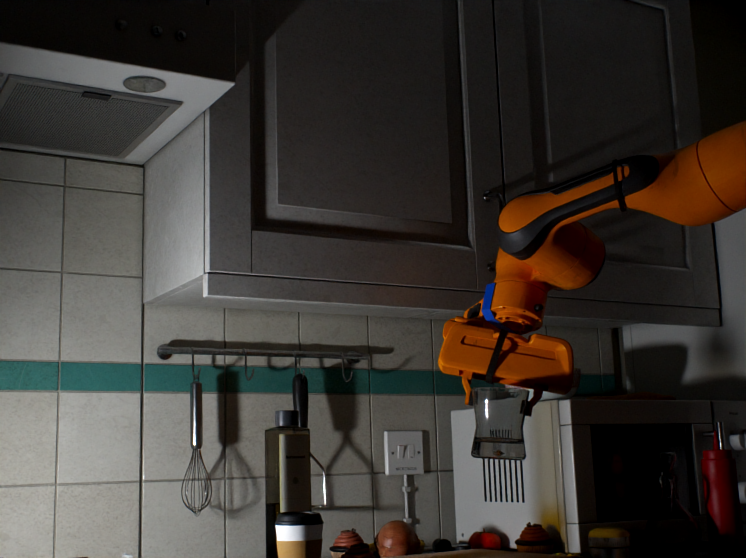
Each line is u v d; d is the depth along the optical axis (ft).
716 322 6.691
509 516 5.968
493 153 5.976
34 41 4.299
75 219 5.697
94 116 5.067
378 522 6.307
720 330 6.735
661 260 6.552
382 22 5.746
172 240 5.428
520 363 4.902
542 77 6.302
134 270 5.815
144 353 5.759
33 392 5.411
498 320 5.051
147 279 5.764
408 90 5.751
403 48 5.788
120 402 5.635
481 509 6.209
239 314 6.094
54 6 4.371
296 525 4.349
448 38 5.983
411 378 6.623
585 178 4.620
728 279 6.707
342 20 5.610
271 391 6.106
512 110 6.113
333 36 5.560
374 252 5.432
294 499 4.689
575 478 5.507
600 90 6.530
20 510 5.270
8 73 4.545
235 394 5.986
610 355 7.535
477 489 6.259
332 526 6.145
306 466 4.757
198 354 5.819
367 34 5.678
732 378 6.622
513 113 6.113
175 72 4.604
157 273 5.613
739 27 9.072
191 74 4.641
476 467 6.284
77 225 5.697
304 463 4.753
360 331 6.494
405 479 6.428
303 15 5.486
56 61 4.429
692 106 6.947
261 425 6.033
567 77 6.403
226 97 5.154
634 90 6.691
